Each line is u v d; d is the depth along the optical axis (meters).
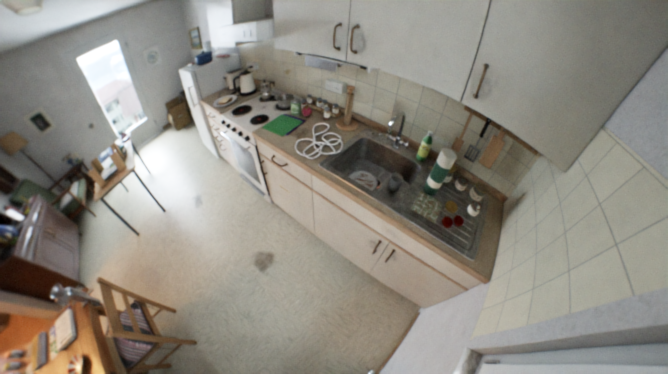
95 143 1.803
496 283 0.626
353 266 1.648
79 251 1.199
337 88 1.334
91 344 0.364
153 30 1.775
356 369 1.071
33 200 0.677
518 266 0.535
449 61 0.574
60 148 1.248
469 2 0.377
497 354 0.384
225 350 1.066
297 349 1.163
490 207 0.975
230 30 0.992
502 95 0.508
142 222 1.691
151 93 2.413
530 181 0.737
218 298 1.349
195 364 0.920
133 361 0.526
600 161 0.259
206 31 1.924
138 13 1.393
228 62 1.761
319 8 0.723
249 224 1.852
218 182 2.172
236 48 1.785
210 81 1.725
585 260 0.225
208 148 2.474
